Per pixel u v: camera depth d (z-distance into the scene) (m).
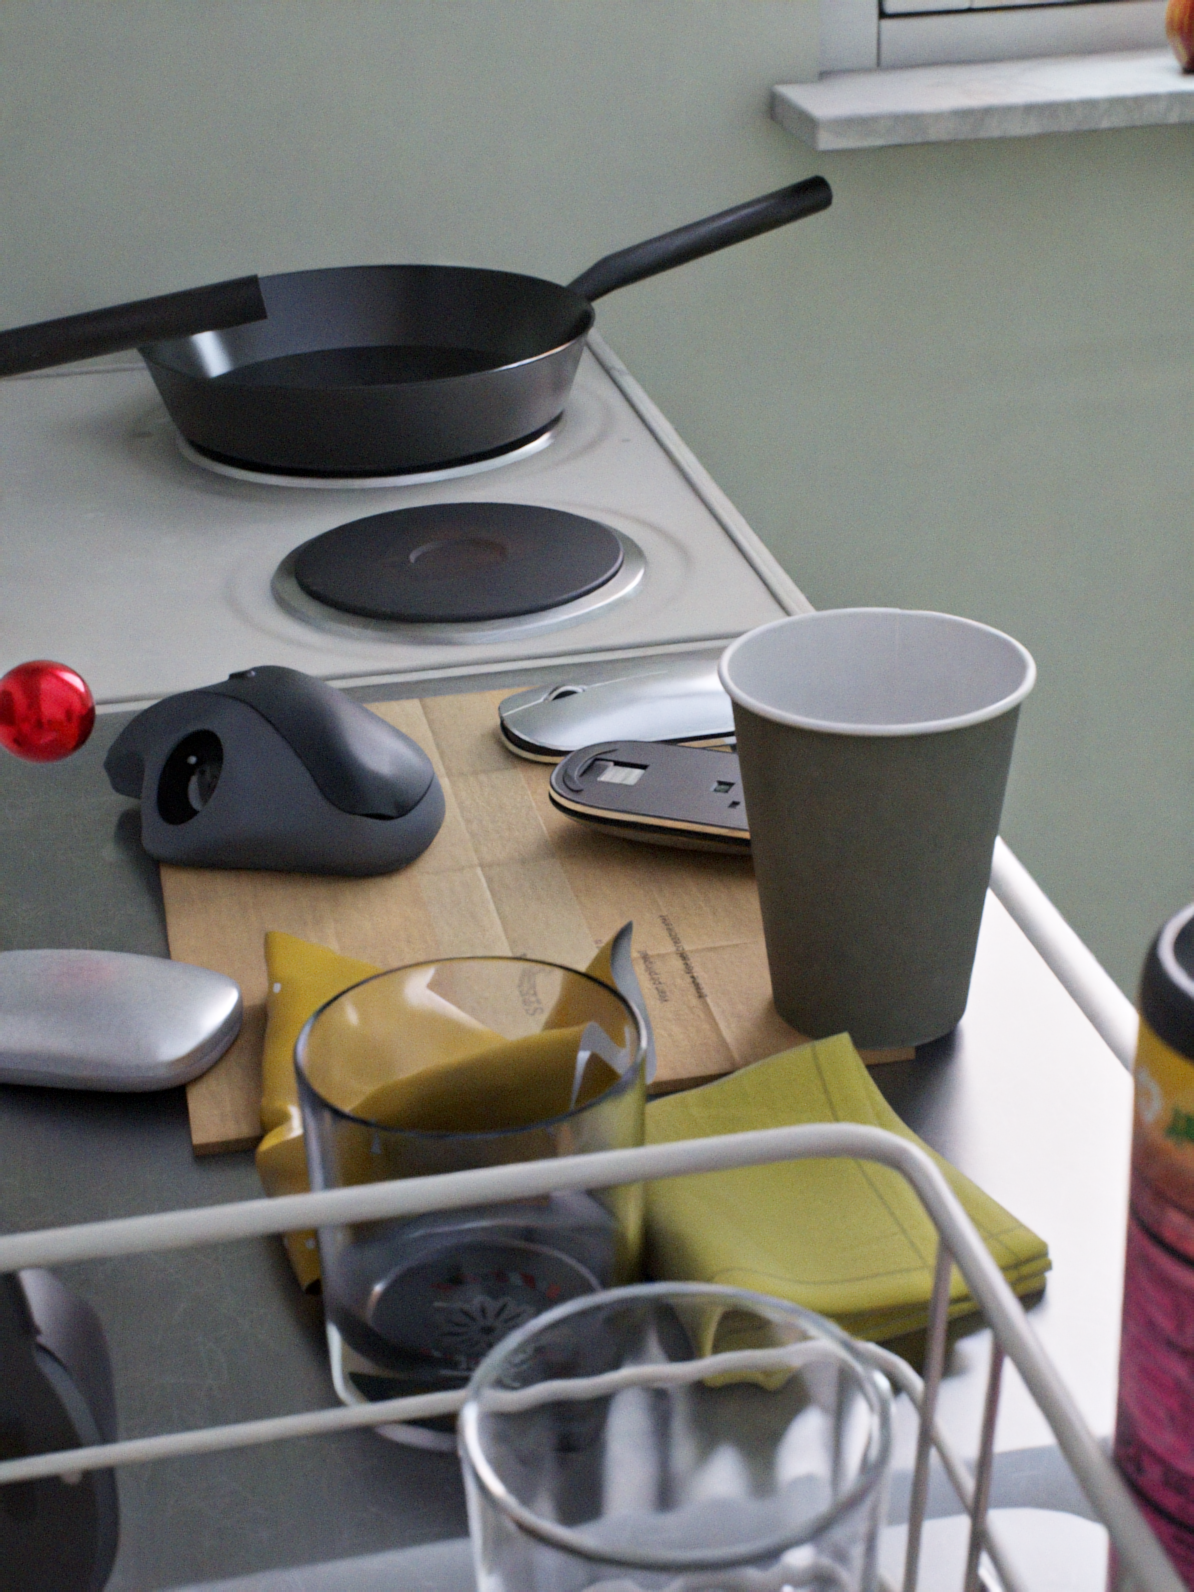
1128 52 1.582
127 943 0.856
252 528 1.226
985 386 1.632
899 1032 0.768
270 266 1.513
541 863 0.888
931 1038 0.774
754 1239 0.660
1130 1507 0.420
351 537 1.184
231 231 1.500
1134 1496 0.435
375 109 1.488
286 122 1.481
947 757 0.721
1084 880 1.797
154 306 1.156
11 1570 0.531
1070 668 1.727
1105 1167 0.722
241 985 0.819
